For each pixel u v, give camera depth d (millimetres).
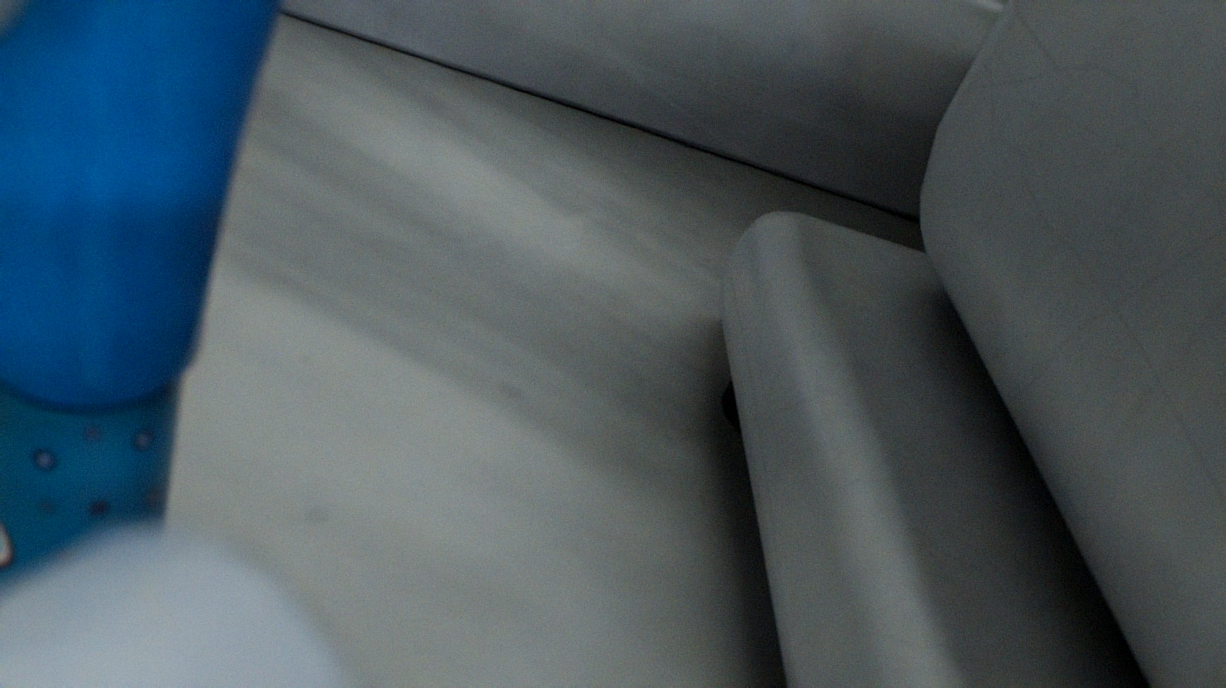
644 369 214
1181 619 102
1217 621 96
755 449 165
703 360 225
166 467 58
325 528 153
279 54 277
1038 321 136
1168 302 113
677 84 308
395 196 237
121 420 52
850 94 309
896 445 146
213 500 150
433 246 225
